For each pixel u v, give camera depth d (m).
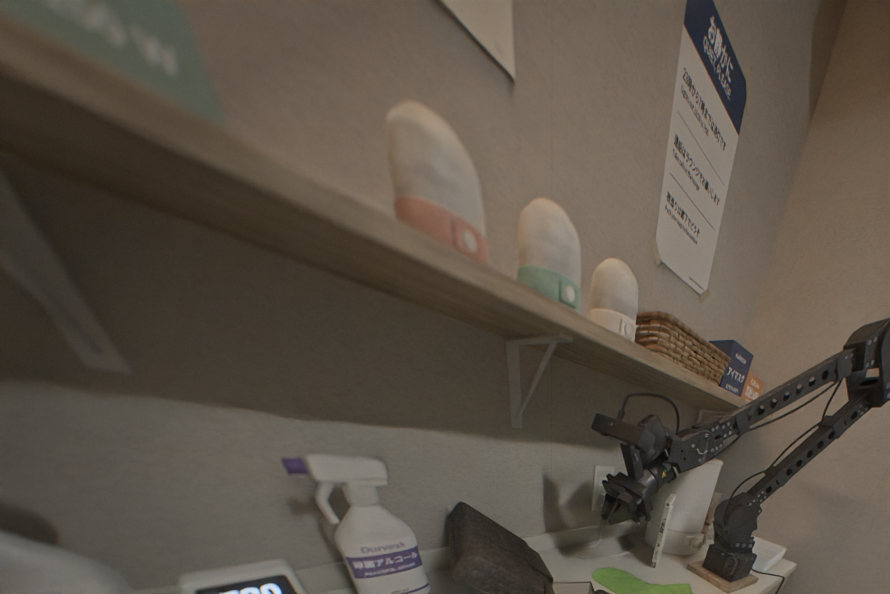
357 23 0.260
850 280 0.698
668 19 0.408
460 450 0.478
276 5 0.235
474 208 0.264
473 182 0.258
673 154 0.493
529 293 0.295
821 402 0.805
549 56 0.348
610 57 0.385
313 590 0.417
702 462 0.512
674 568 0.733
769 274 0.803
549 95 0.362
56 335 0.235
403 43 0.280
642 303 0.584
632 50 0.397
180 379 0.280
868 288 0.682
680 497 0.727
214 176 0.173
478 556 0.352
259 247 0.273
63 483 0.264
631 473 0.497
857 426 0.766
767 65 0.536
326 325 0.325
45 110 0.145
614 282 0.389
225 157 0.165
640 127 0.444
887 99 0.589
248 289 0.283
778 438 0.905
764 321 0.842
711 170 0.553
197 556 0.338
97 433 0.264
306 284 0.304
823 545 0.904
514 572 0.395
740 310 0.801
